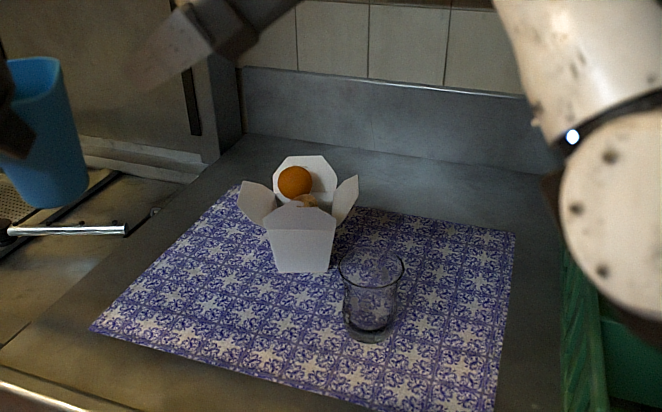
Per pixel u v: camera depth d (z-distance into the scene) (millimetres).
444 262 817
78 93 1200
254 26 330
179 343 682
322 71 1115
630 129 197
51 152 382
